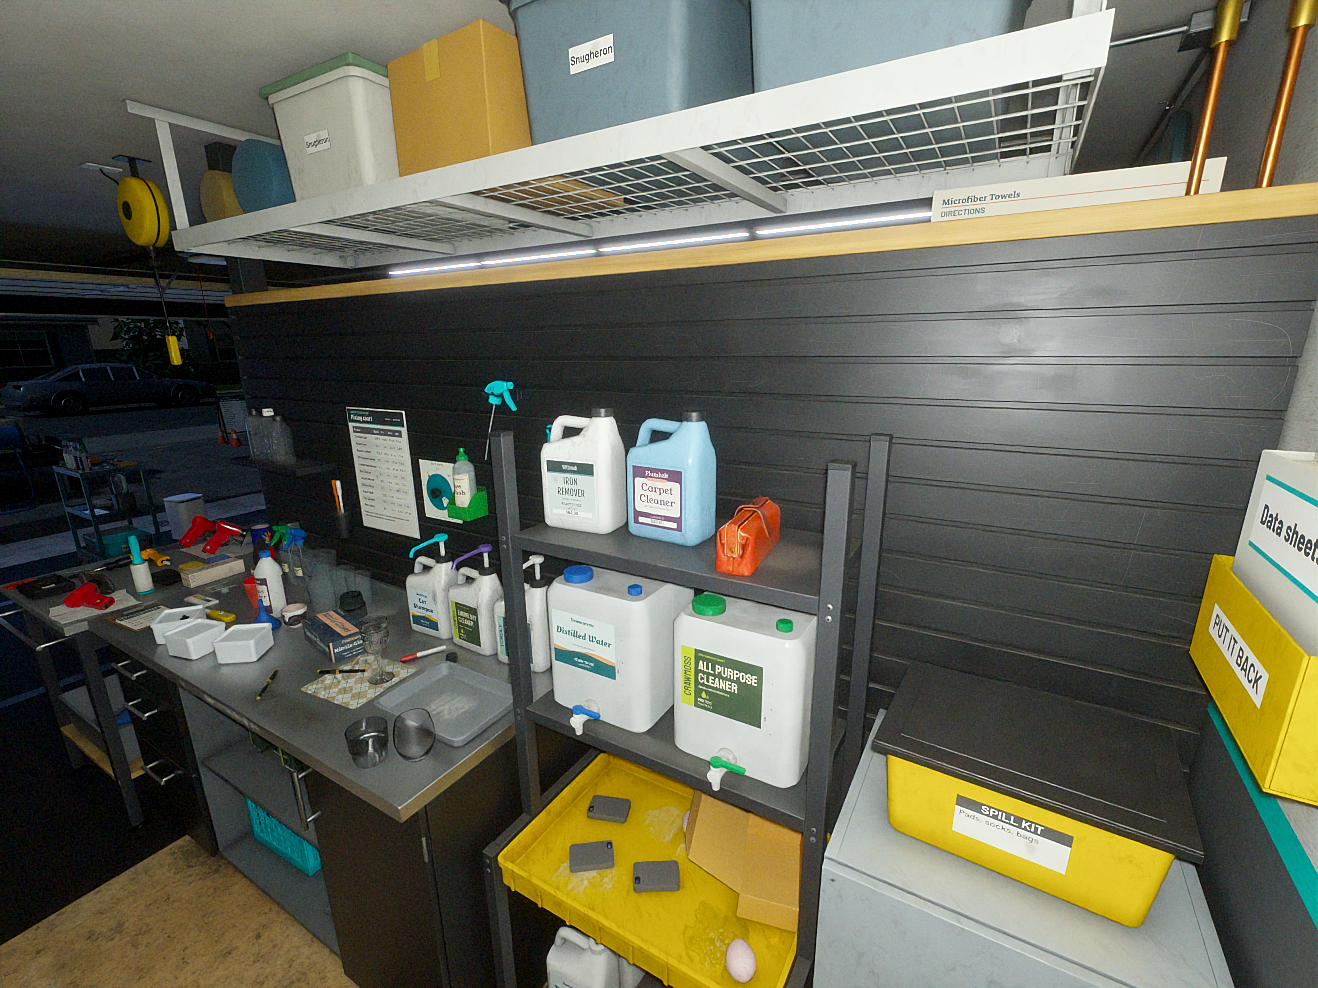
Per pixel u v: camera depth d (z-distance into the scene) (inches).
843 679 51.65
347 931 61.75
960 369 41.53
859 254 43.16
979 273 39.65
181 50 57.32
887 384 44.23
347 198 56.07
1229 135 52.09
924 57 30.66
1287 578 24.81
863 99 32.50
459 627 70.10
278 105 60.17
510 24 53.43
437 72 49.51
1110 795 31.22
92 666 83.32
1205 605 31.51
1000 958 31.05
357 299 73.72
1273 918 27.70
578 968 57.38
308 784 58.18
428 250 78.98
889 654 49.56
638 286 53.07
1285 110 32.41
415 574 73.73
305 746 53.79
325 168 59.45
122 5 49.70
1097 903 31.89
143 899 78.23
